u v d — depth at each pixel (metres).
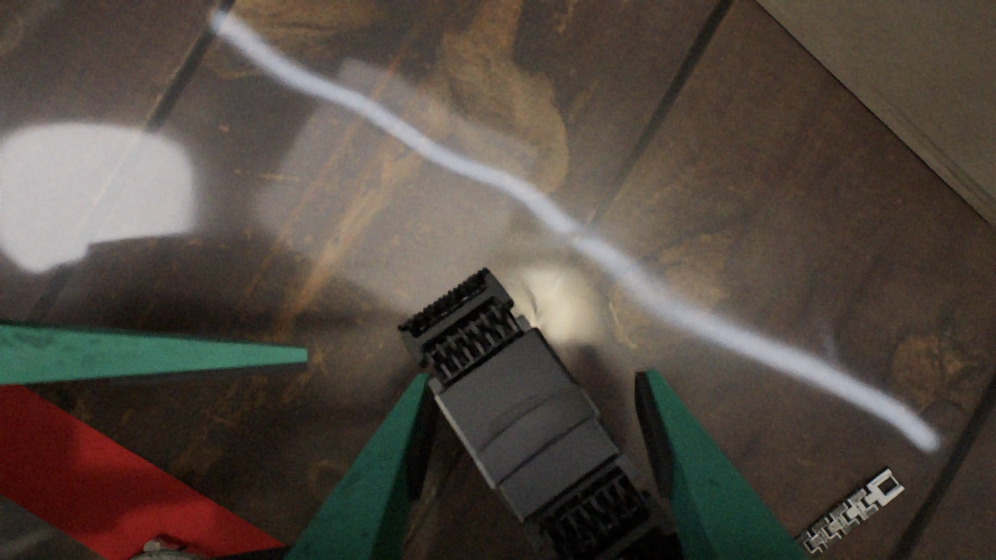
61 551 0.224
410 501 0.130
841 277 0.226
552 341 0.226
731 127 0.228
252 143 0.228
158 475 0.224
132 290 0.227
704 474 0.114
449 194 0.227
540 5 0.229
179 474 0.225
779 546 0.097
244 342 0.133
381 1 0.230
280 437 0.225
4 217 0.228
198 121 0.229
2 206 0.228
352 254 0.227
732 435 0.224
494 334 0.142
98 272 0.227
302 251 0.227
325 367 0.226
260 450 0.225
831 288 0.226
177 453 0.225
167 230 0.227
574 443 0.131
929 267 0.226
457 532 0.224
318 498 0.224
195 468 0.225
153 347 0.124
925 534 0.223
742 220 0.227
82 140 0.228
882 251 0.226
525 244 0.227
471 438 0.133
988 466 0.224
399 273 0.227
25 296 0.227
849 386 0.225
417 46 0.229
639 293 0.226
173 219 0.227
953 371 0.225
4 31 0.230
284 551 0.137
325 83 0.229
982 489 0.223
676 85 0.228
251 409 0.225
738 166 0.227
